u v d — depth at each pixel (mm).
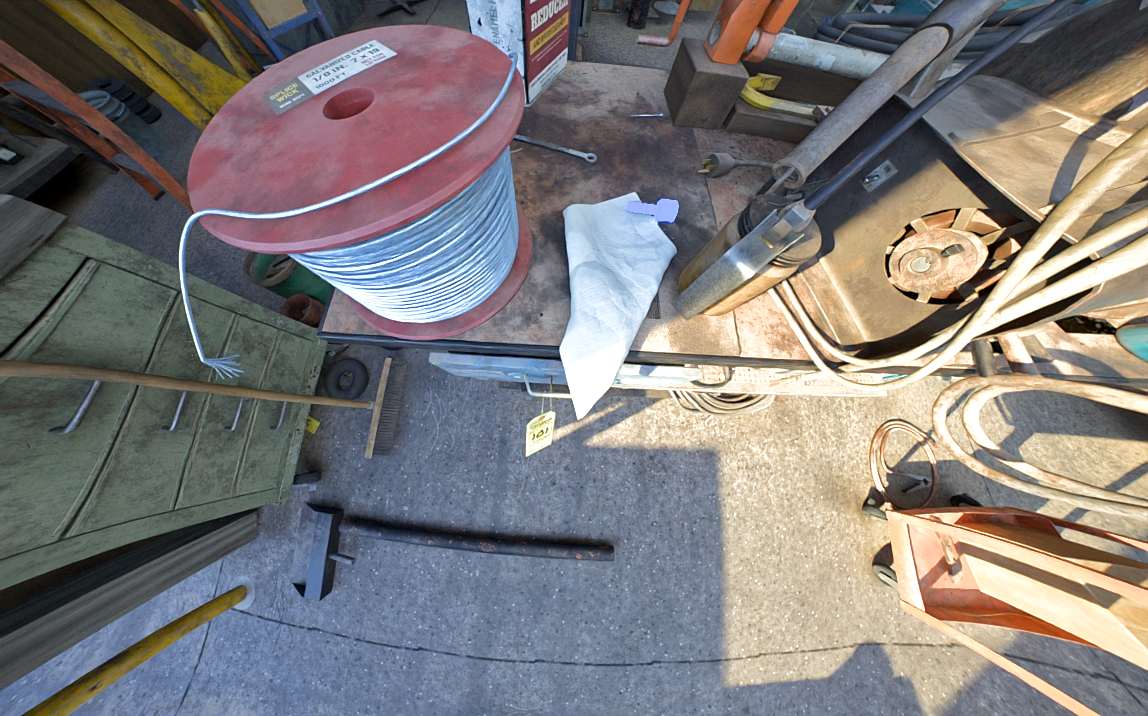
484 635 951
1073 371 294
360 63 184
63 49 1731
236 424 731
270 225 135
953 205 194
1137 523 1059
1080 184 139
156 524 543
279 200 140
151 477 537
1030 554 624
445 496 1110
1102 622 710
